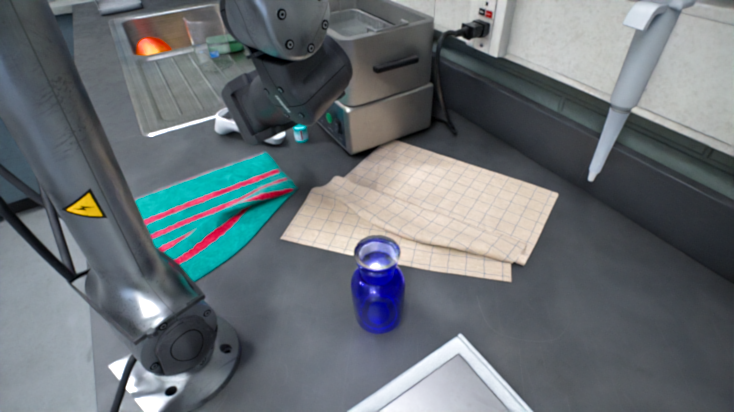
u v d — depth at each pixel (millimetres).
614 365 398
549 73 555
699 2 381
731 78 378
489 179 632
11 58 192
